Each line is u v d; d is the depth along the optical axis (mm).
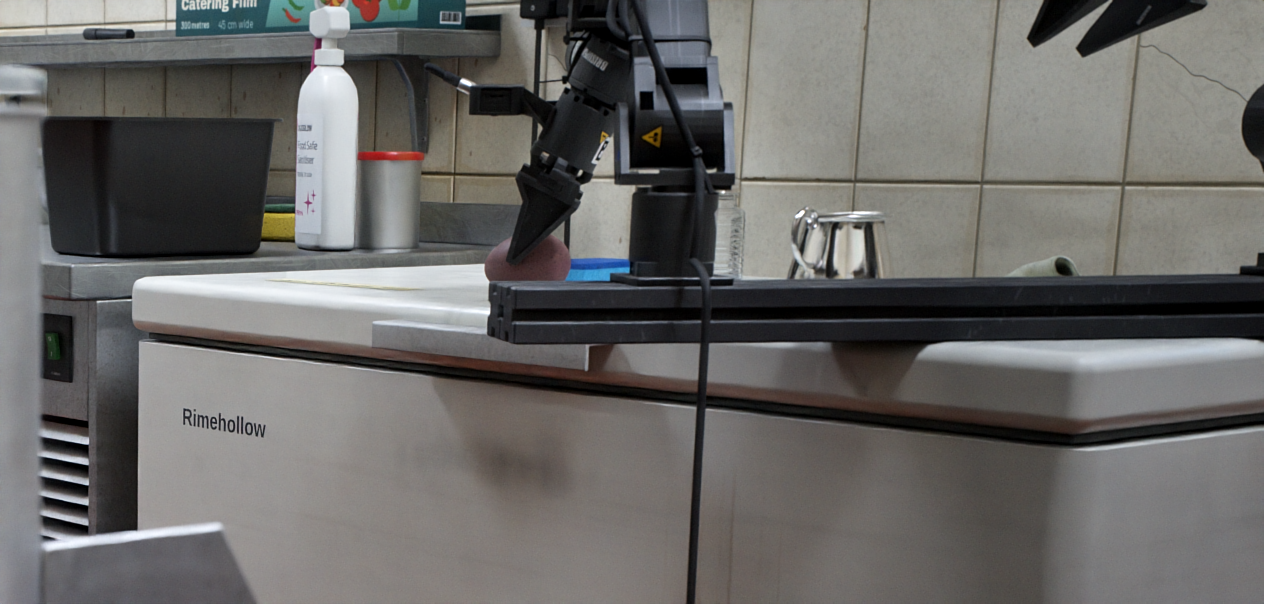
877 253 2021
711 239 1793
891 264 2034
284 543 2416
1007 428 1779
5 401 617
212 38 3256
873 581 1866
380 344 2218
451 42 3030
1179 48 2390
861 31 2663
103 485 2694
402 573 2282
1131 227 2443
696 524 1762
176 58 3321
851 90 2680
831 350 1871
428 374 2243
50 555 698
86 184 2723
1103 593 1762
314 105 2898
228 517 2483
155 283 2539
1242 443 1833
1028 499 1756
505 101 2214
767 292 1786
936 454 1812
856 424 1872
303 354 2382
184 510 2540
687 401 2008
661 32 1827
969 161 2575
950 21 2578
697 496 1758
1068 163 2489
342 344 2312
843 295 1793
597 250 2988
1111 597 1768
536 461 2131
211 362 2479
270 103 3446
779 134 2759
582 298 1773
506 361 2094
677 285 1784
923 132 2614
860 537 1871
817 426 1892
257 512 2445
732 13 2795
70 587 704
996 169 2552
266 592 2446
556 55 3010
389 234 2976
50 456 2754
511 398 2147
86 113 3796
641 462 2036
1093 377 1716
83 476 2716
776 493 1929
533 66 3043
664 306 1780
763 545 1944
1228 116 2359
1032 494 1754
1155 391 1759
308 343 2352
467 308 2182
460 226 3113
